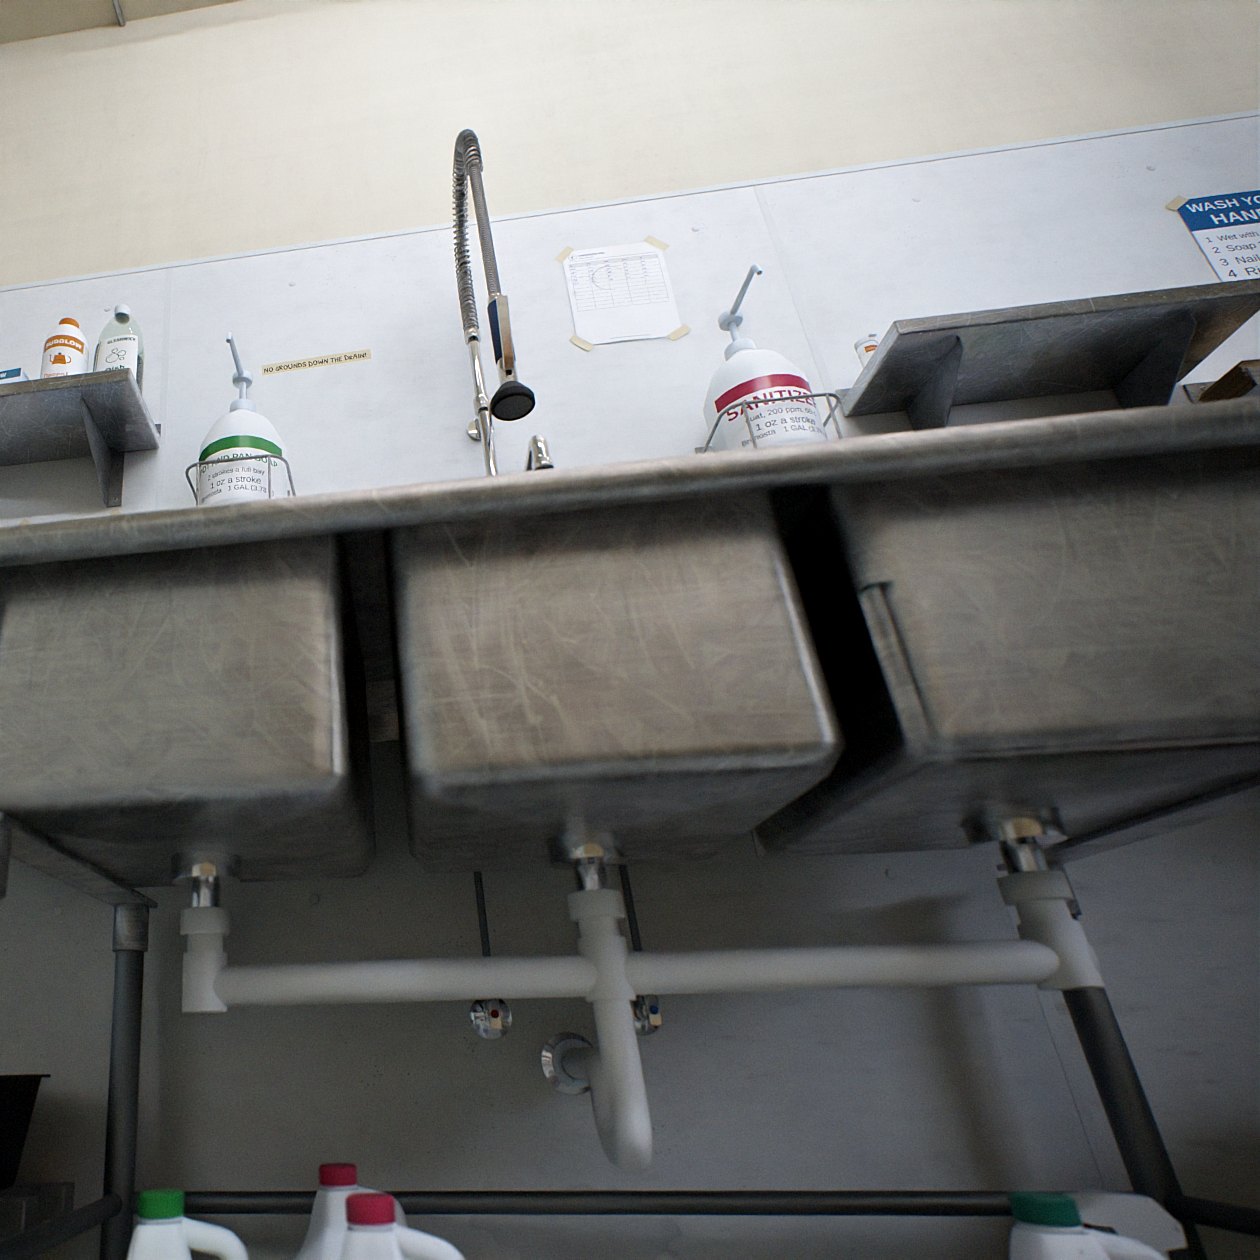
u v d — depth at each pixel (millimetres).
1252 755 746
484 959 944
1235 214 1591
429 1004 1267
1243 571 761
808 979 886
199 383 1802
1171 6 1821
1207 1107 1089
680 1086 1181
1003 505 817
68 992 1351
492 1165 1177
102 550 889
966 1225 1078
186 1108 1261
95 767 849
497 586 862
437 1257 716
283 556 912
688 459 814
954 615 783
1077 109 1749
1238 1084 1093
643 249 1766
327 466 1671
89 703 878
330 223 1934
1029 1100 1118
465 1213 1079
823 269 1682
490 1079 1218
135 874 1126
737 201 1782
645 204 1815
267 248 1926
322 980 951
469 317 1660
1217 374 1475
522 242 1824
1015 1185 1086
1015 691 749
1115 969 1160
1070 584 779
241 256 1928
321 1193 967
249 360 1807
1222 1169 1063
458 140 1508
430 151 1978
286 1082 1255
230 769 827
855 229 1709
